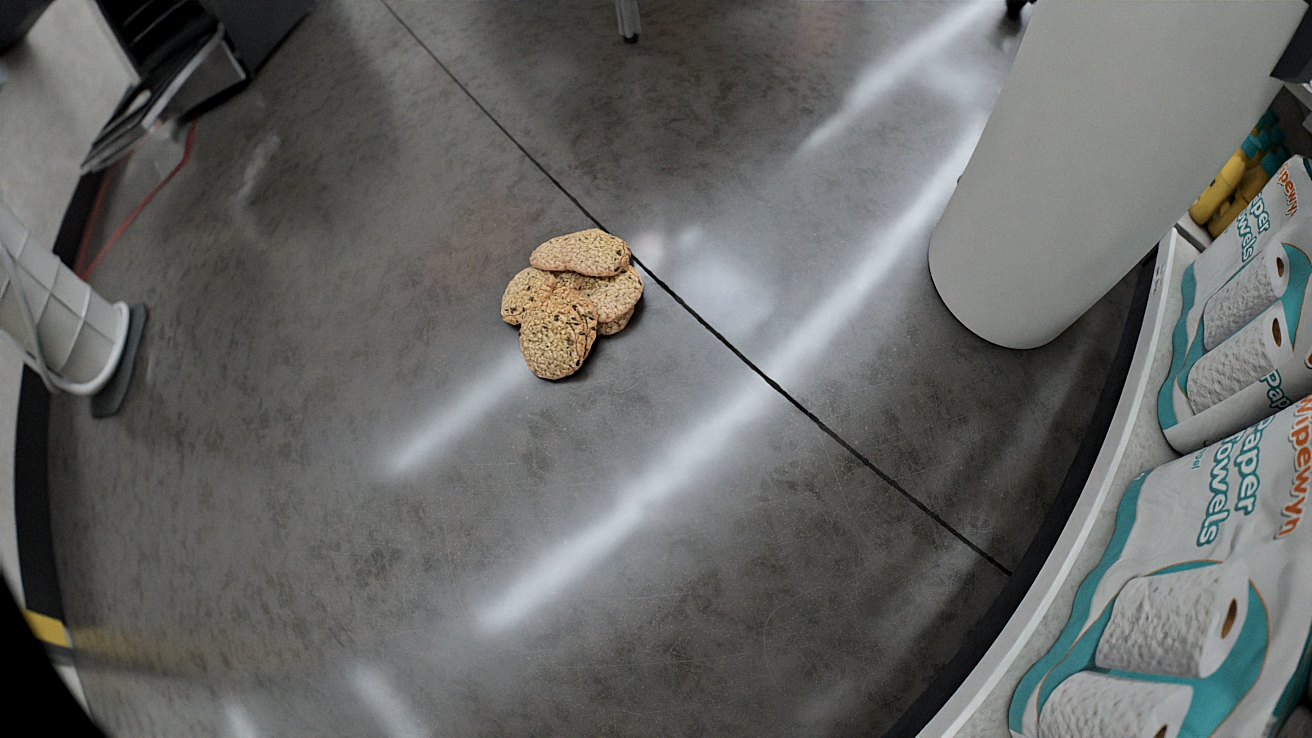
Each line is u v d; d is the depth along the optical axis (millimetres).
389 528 444
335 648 321
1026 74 399
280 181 843
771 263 688
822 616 405
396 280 676
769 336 620
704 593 427
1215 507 200
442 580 413
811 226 727
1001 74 994
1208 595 140
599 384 582
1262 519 140
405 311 642
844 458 519
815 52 1021
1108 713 132
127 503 322
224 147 969
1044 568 336
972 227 539
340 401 544
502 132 883
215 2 940
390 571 408
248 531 390
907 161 810
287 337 601
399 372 580
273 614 322
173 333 578
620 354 607
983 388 559
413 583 404
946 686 312
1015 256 480
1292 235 250
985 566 419
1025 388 552
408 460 504
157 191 880
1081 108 334
